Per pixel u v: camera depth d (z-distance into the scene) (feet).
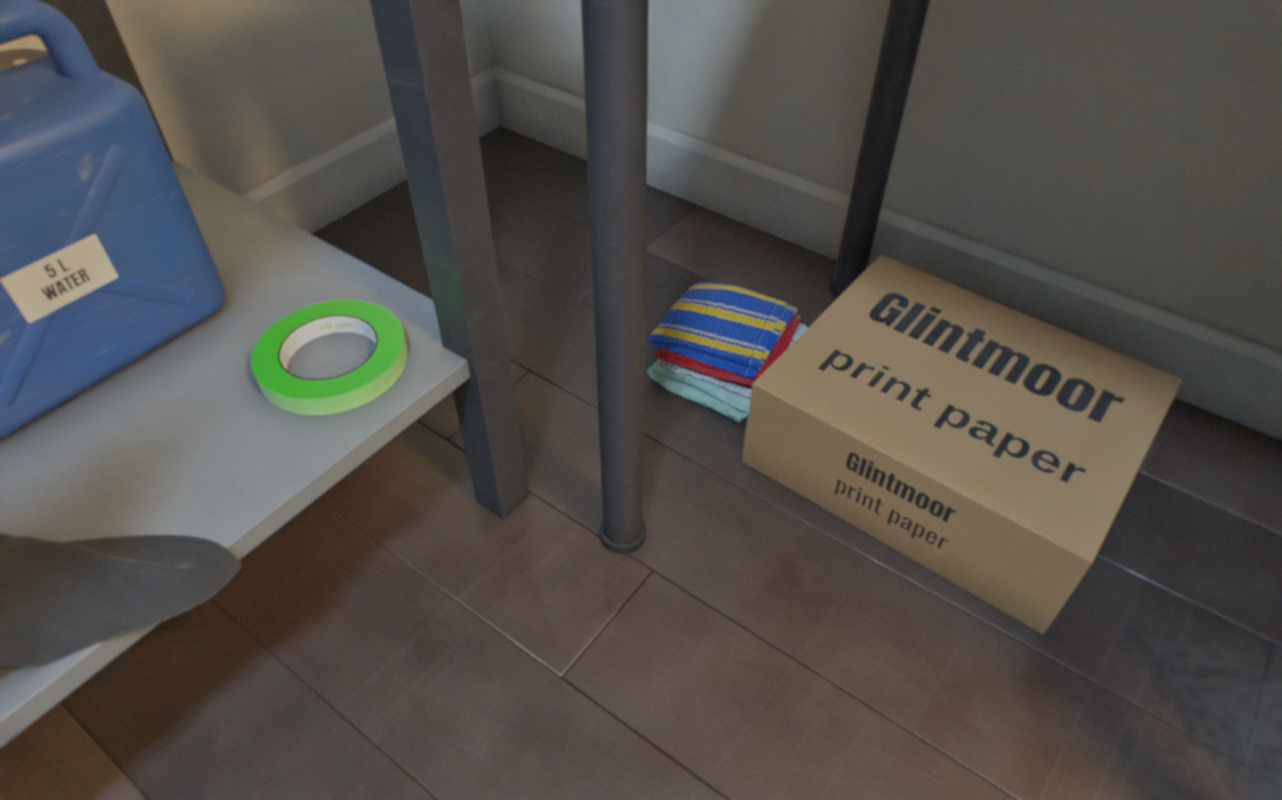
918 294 3.136
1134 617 2.642
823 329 2.997
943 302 3.103
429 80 1.811
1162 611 2.657
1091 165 3.056
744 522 2.897
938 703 2.447
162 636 2.592
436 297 2.299
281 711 2.428
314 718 2.414
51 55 2.061
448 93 1.870
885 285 3.172
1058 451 2.600
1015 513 2.435
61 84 2.074
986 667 2.525
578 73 4.298
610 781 2.294
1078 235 3.231
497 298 2.336
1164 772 2.310
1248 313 3.022
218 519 2.012
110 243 2.162
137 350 2.349
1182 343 3.180
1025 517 2.425
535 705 2.443
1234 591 2.708
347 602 2.677
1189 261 3.042
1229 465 3.076
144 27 3.125
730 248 4.001
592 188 1.879
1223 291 3.030
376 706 2.439
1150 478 3.033
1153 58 2.751
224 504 2.043
